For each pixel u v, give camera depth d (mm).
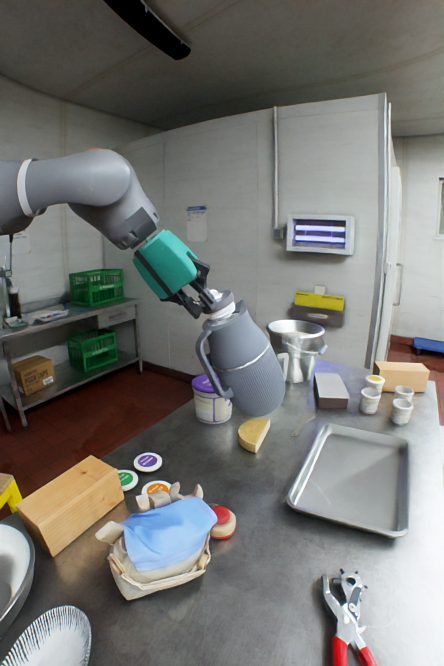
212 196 2488
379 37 1741
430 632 364
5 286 2236
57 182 421
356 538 515
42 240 2728
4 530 441
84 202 448
